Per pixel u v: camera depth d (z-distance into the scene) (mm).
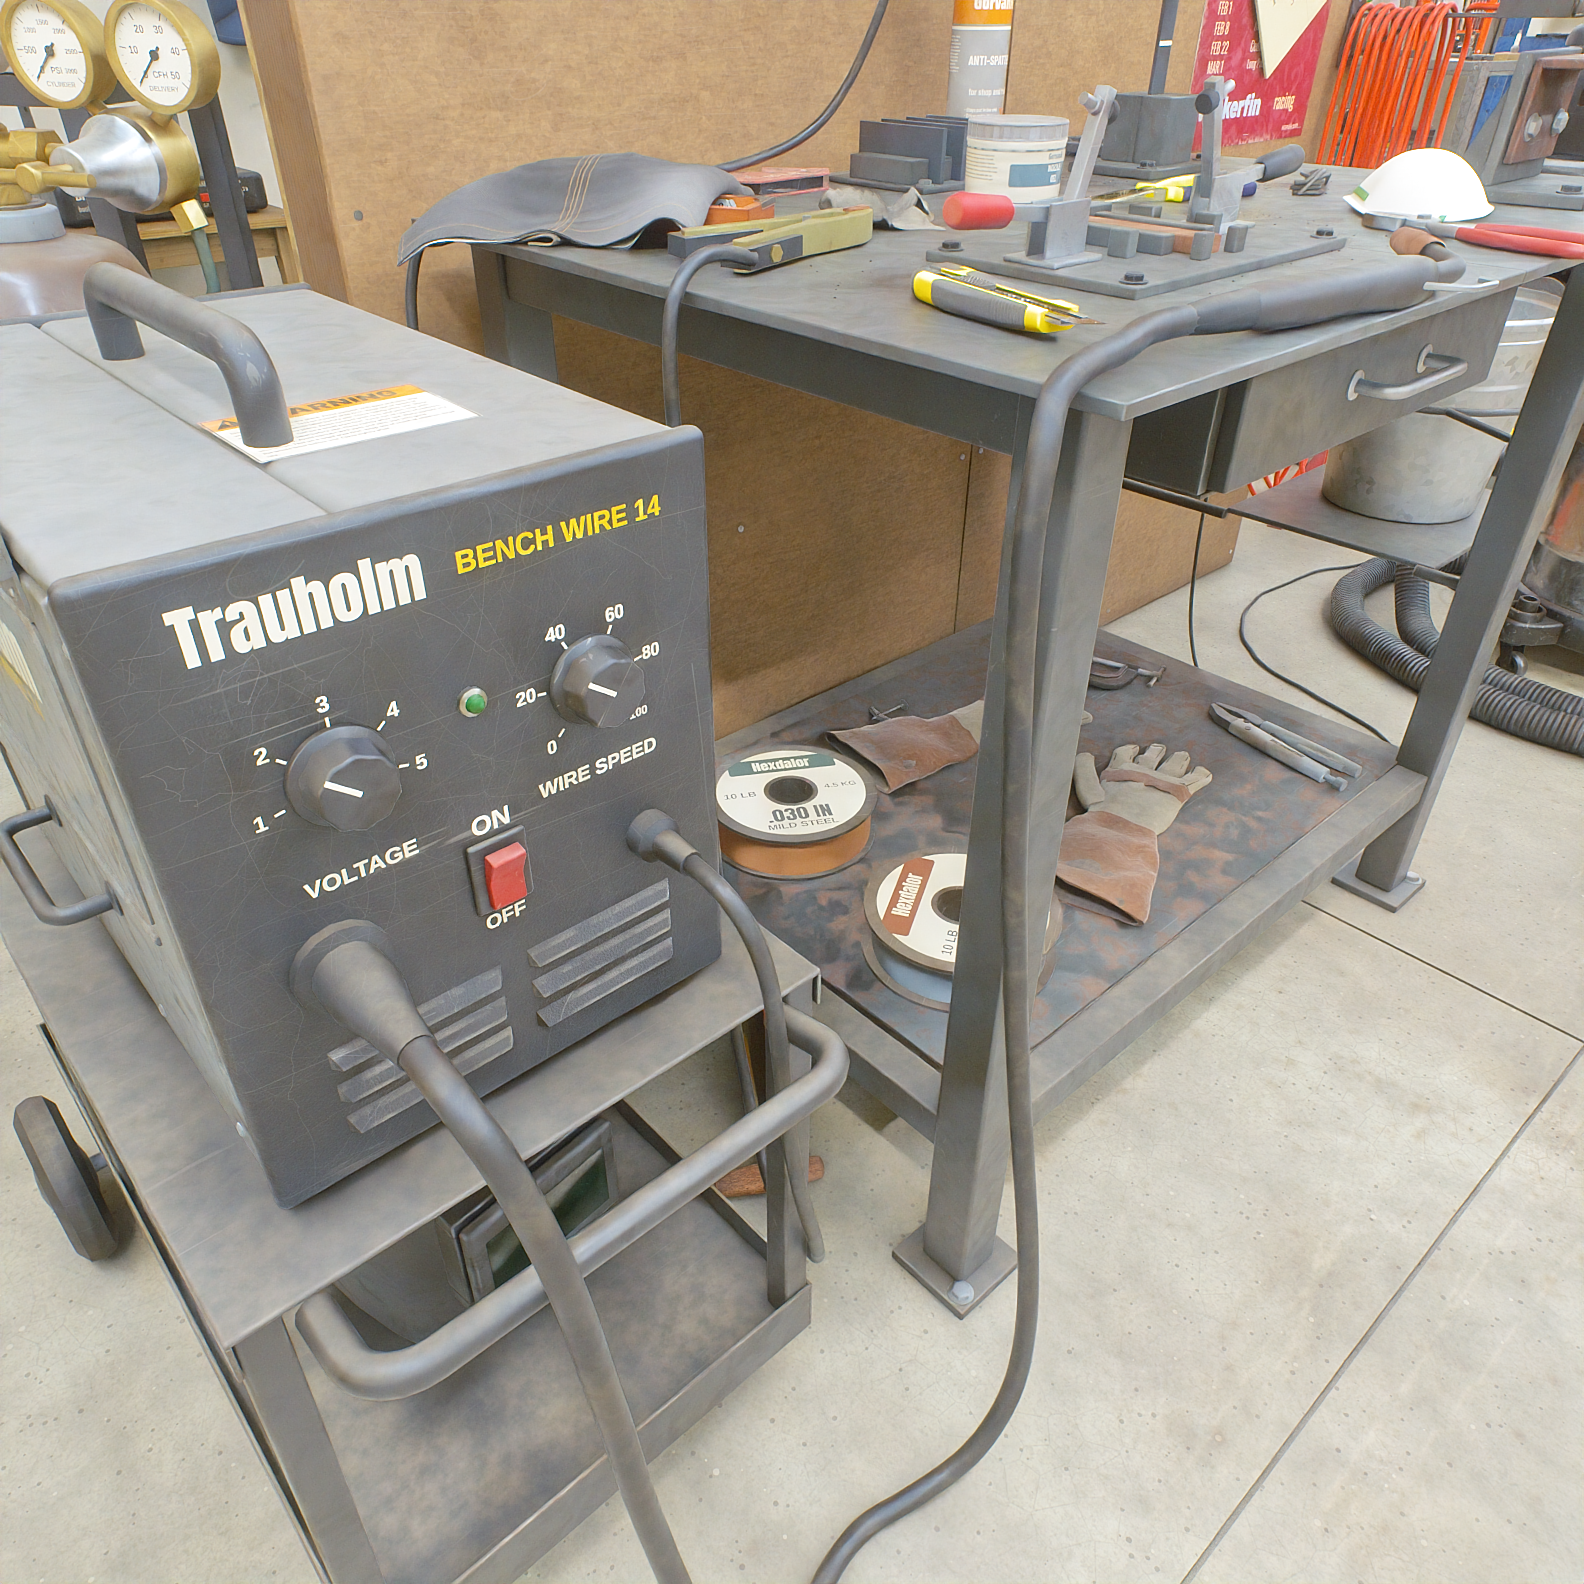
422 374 643
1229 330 690
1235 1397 1039
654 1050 699
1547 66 1098
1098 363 610
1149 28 1670
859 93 1382
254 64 1064
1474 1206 1205
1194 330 674
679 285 808
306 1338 560
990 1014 921
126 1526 951
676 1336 939
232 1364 555
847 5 1322
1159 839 1378
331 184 1043
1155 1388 1045
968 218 779
